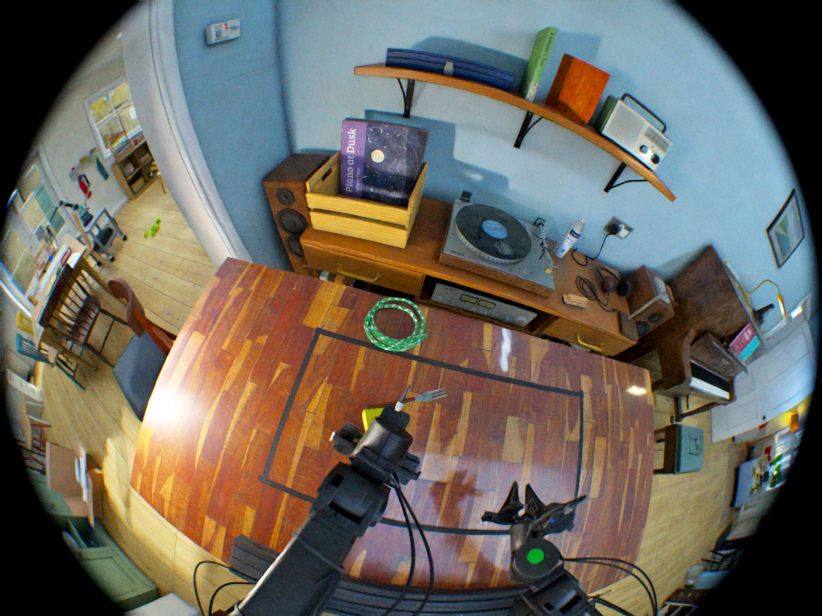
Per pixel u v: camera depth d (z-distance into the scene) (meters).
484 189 0.941
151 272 1.449
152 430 0.403
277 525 0.379
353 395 0.568
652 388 0.883
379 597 0.292
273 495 0.416
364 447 0.266
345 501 0.194
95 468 0.497
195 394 0.492
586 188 0.759
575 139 0.616
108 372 0.947
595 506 0.447
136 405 0.604
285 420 0.512
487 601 0.289
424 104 0.687
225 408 0.495
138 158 1.827
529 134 0.675
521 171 0.815
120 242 1.570
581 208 0.844
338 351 0.619
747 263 0.433
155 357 0.734
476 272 0.791
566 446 0.547
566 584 0.146
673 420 1.301
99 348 0.996
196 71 0.285
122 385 0.618
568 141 0.635
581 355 0.702
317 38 0.473
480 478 0.497
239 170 0.707
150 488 0.313
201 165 0.510
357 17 0.401
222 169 0.622
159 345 0.680
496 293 0.803
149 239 1.632
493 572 0.362
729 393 0.704
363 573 0.348
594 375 0.669
